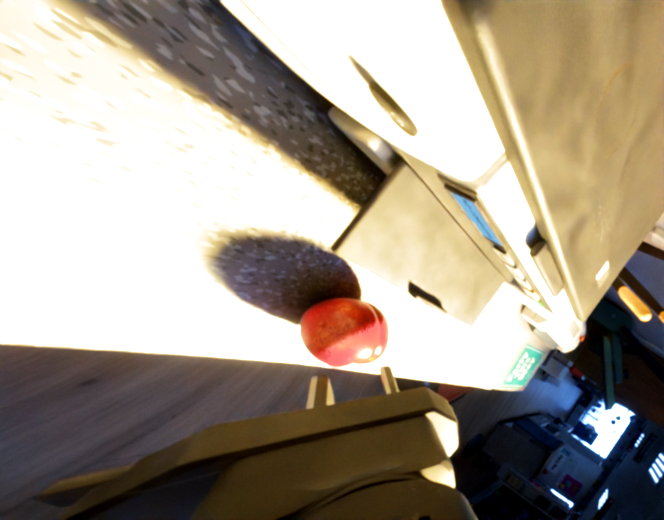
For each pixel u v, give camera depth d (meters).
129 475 0.099
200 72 0.141
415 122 0.102
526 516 6.122
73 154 0.137
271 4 0.102
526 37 0.090
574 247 0.257
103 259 0.150
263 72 0.149
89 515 0.093
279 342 0.205
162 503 0.098
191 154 0.146
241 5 0.120
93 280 0.152
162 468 0.097
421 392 0.164
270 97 0.152
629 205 0.311
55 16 0.128
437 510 0.098
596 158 0.187
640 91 0.171
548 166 0.150
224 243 0.163
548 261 0.247
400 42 0.081
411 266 0.228
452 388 1.355
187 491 0.099
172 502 0.099
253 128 0.152
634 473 8.301
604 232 0.299
